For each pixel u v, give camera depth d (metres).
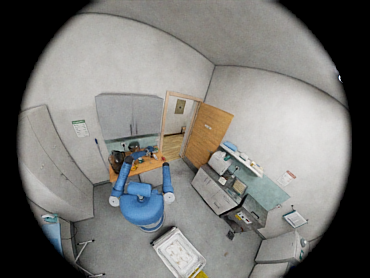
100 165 1.297
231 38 0.596
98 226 0.810
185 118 4.358
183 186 2.172
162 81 1.228
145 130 1.255
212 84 1.769
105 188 1.460
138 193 0.565
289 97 0.725
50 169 0.365
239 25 0.370
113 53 0.605
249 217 1.003
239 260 0.727
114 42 0.524
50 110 0.391
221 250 0.952
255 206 1.117
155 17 0.448
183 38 0.850
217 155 1.668
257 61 0.792
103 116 0.768
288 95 0.729
